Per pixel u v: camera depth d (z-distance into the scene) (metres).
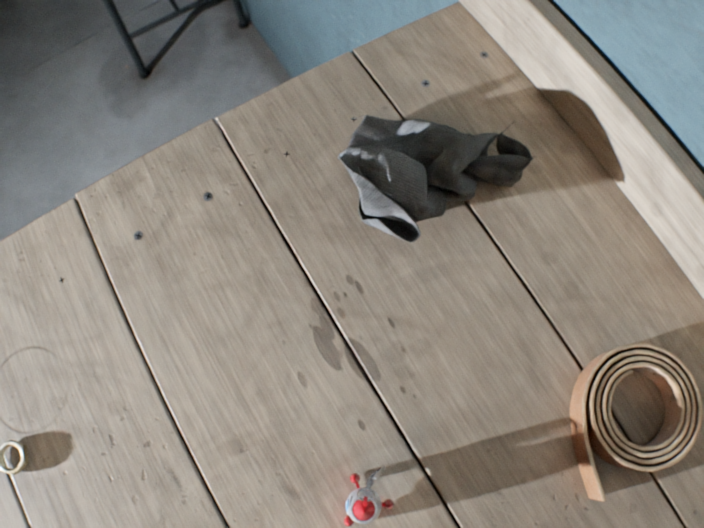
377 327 0.427
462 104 0.491
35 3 1.684
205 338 0.427
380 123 0.470
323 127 0.486
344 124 0.486
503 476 0.388
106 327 0.432
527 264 0.440
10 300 0.441
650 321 0.422
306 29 1.142
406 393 0.410
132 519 0.383
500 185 0.437
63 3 1.675
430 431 0.400
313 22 1.072
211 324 0.431
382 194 0.400
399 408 0.406
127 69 1.568
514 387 0.409
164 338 0.428
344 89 0.498
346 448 0.398
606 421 0.373
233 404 0.410
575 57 0.421
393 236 0.451
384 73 0.503
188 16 1.627
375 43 0.515
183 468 0.395
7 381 0.418
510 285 0.435
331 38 1.027
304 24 1.135
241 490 0.390
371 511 0.326
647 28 0.364
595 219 0.452
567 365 0.413
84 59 1.589
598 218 0.452
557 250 0.443
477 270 0.439
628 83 0.413
